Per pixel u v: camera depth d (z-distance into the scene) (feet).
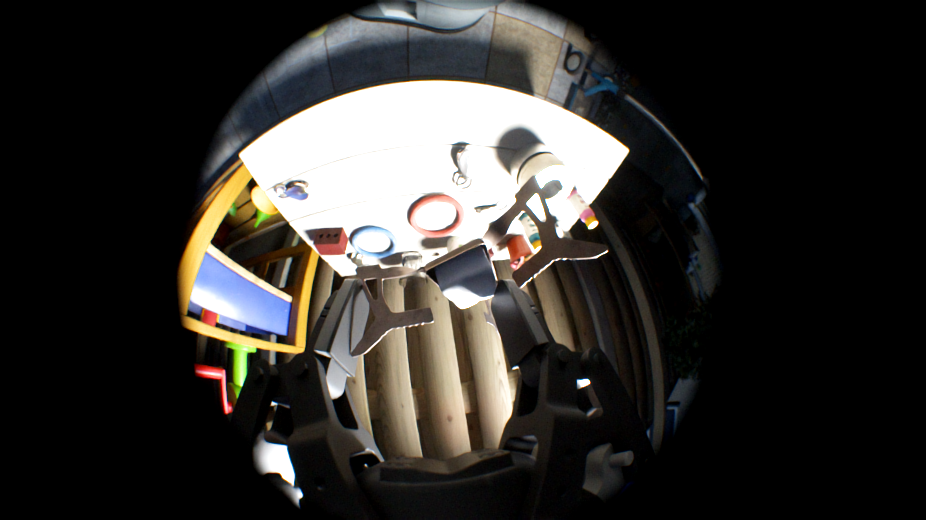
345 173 0.767
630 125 1.226
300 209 0.862
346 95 0.391
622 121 1.241
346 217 1.072
